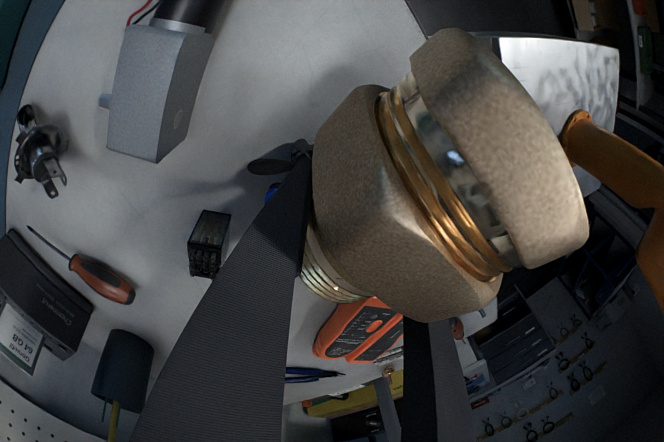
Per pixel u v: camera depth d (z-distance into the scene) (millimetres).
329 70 111
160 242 158
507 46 210
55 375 160
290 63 106
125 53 55
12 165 75
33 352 93
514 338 1862
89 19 53
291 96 117
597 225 1602
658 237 133
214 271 130
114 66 79
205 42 80
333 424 666
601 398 1040
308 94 118
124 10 61
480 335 2326
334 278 54
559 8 590
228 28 88
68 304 152
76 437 121
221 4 69
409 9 93
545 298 2213
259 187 147
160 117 76
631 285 1181
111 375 171
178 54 63
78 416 156
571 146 293
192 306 208
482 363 1013
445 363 54
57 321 129
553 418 1316
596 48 185
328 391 432
